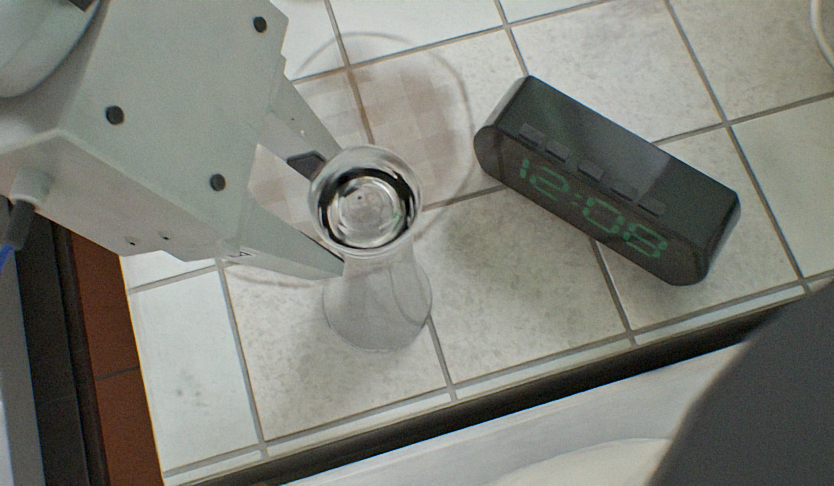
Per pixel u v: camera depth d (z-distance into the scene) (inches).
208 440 19.16
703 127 21.86
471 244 20.76
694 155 21.58
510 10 23.10
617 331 20.00
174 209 11.75
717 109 22.09
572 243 20.76
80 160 10.84
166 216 12.00
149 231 12.56
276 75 14.40
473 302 20.25
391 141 21.67
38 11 10.17
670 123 21.89
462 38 22.85
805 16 23.03
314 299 20.27
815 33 21.83
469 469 18.53
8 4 9.95
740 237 20.81
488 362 19.75
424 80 22.34
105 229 12.73
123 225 12.50
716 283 20.41
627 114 21.98
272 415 19.33
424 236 20.83
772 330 4.75
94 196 11.74
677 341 20.70
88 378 47.62
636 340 19.95
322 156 15.47
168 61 11.75
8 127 11.08
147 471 51.08
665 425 18.85
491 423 18.93
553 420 18.89
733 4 23.16
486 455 18.63
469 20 22.98
